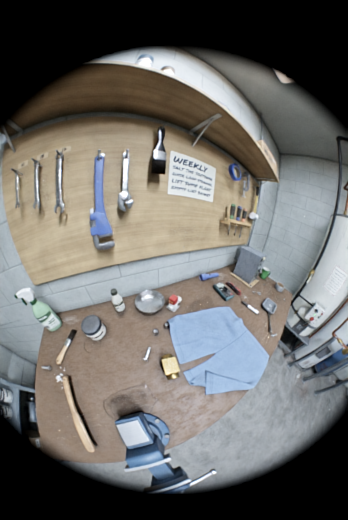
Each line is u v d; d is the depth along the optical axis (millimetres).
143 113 122
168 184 360
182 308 533
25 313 224
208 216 544
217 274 778
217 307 539
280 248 1145
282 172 654
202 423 103
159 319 469
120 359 285
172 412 143
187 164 334
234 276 804
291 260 1008
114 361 272
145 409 144
